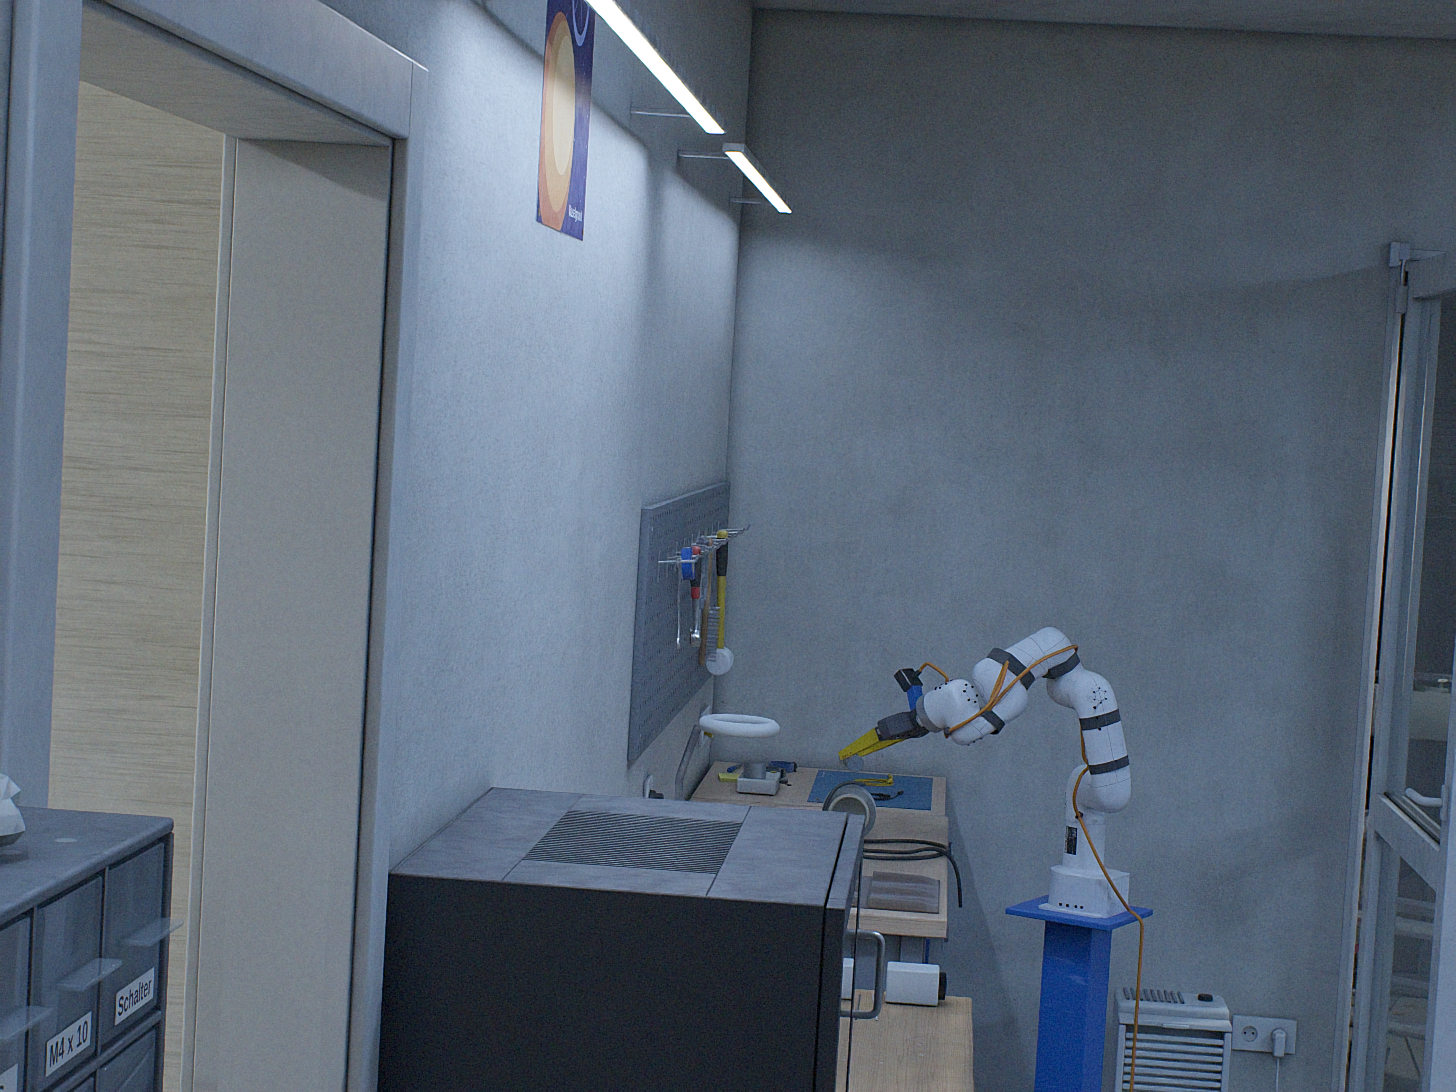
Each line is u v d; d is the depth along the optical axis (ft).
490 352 10.045
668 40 15.192
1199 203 20.519
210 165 9.207
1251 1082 20.857
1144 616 20.731
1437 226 20.368
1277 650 20.654
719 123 13.875
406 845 9.022
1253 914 20.783
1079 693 16.077
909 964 14.746
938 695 16.142
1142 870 20.842
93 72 6.453
